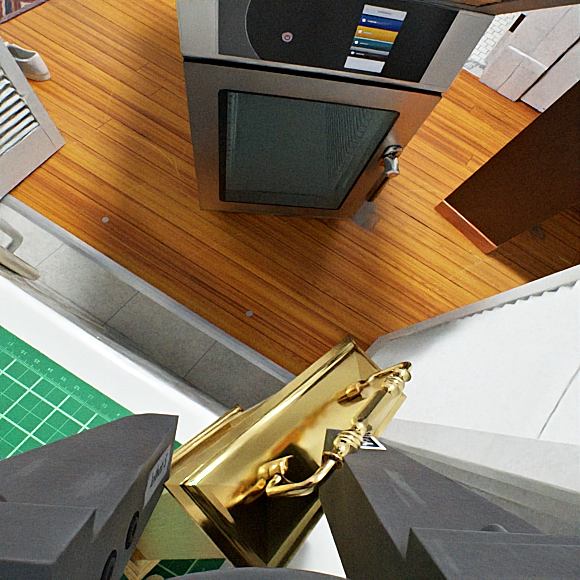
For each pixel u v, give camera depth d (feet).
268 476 0.399
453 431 1.512
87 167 4.341
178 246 4.224
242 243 4.372
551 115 3.221
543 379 1.376
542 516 1.418
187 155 4.627
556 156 3.435
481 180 4.206
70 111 4.545
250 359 3.956
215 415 0.985
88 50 4.896
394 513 0.254
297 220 4.598
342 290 4.402
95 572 0.200
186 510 0.345
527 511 1.489
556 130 3.278
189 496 0.354
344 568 0.293
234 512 0.358
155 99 4.820
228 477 0.376
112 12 5.187
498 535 0.205
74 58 4.814
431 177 5.198
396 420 2.036
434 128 5.522
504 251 5.008
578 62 5.184
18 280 2.099
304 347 4.104
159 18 5.301
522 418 1.301
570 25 4.837
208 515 0.349
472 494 0.299
